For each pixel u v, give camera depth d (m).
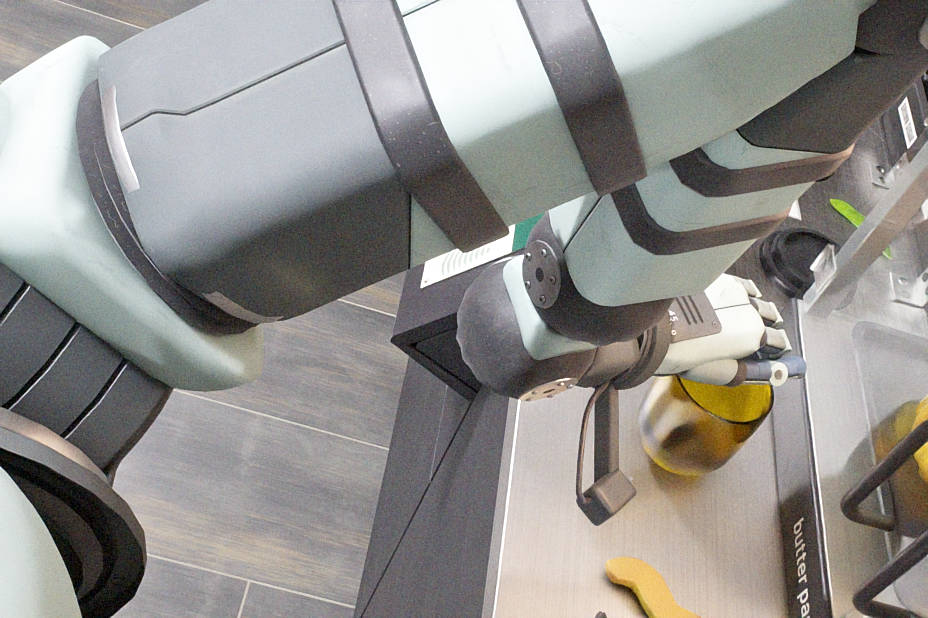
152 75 0.280
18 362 0.298
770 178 0.357
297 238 0.280
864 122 0.345
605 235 0.412
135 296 0.284
